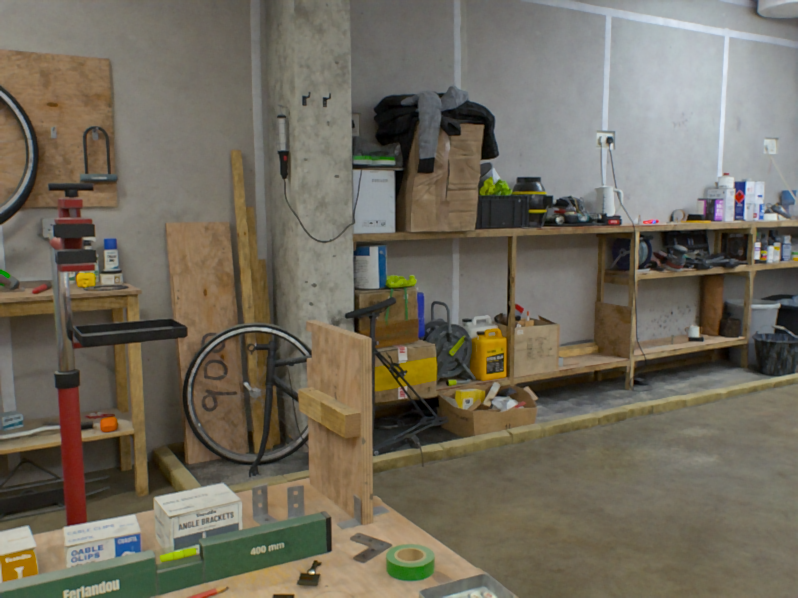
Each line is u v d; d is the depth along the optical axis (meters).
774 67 5.770
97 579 0.857
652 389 4.905
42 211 3.294
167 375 3.659
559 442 3.923
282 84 3.578
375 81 4.048
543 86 4.639
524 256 4.720
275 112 3.680
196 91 3.572
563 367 4.617
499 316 4.456
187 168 3.592
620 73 4.957
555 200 4.481
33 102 3.213
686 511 3.052
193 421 3.516
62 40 3.256
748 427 4.167
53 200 3.297
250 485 3.163
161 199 3.547
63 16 3.247
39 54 3.203
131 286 3.230
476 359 4.293
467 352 4.259
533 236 4.739
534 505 3.118
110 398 3.534
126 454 3.533
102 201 3.400
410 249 4.285
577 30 4.726
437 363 4.148
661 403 4.430
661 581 2.495
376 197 3.762
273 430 3.805
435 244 4.368
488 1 4.359
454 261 4.449
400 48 4.102
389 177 3.783
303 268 3.592
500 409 3.881
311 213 3.579
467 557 2.668
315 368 1.189
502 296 4.667
